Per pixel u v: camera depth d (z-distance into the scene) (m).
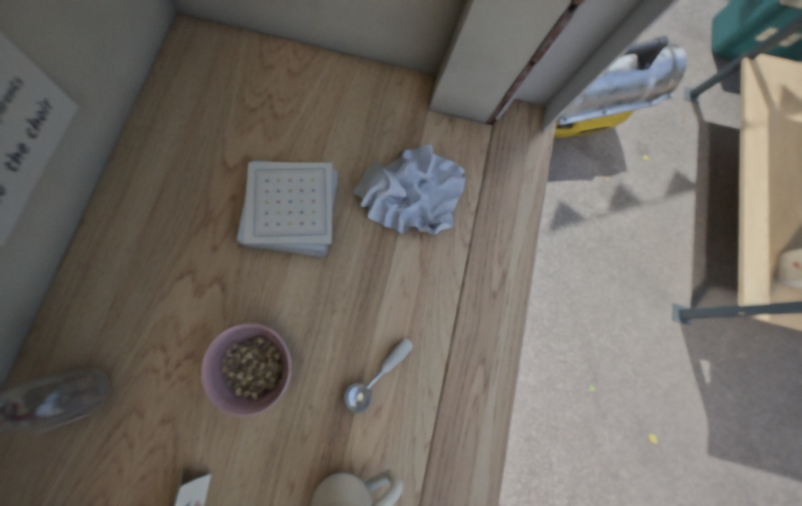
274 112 0.564
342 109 0.567
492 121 0.565
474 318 0.495
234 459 0.449
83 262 0.504
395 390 0.471
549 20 0.384
